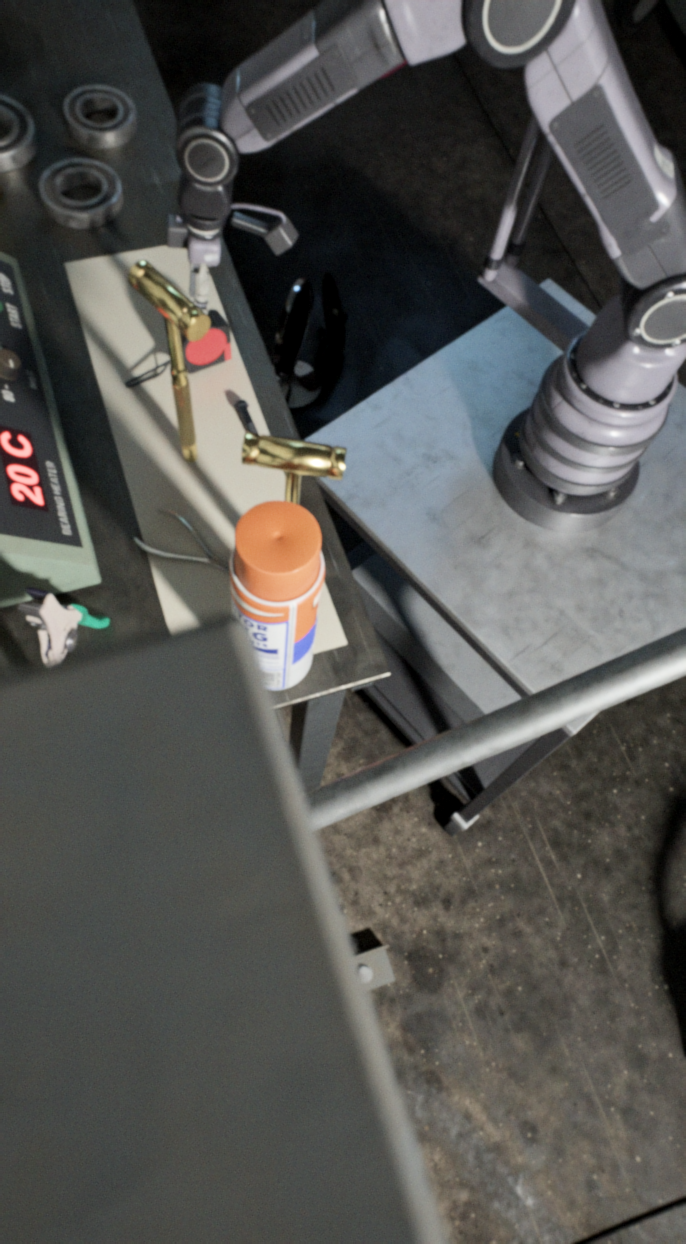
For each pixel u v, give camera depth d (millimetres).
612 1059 1508
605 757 1749
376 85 2638
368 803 434
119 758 58
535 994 1545
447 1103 1461
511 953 1572
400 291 2279
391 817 1666
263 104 696
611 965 1575
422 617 1501
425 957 1559
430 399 1239
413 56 658
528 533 1150
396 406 1229
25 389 897
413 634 1485
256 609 675
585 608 1105
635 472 1149
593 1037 1521
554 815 1690
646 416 975
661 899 1633
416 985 1538
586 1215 1412
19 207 1113
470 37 639
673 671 382
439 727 1520
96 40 1260
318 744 1128
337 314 2066
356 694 1772
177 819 56
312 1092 50
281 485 954
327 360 2160
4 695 59
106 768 57
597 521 1137
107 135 1156
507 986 1547
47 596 694
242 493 946
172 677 61
